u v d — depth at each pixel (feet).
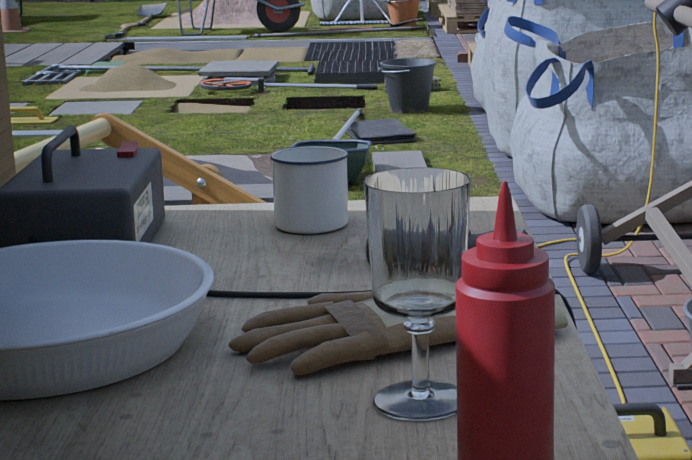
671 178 14.603
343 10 37.012
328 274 3.944
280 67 27.428
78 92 24.854
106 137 8.168
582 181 14.629
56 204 3.890
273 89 25.175
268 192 16.254
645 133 14.658
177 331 3.178
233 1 37.243
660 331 11.494
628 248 14.156
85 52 30.913
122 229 3.924
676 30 11.129
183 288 3.538
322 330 3.230
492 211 4.683
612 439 2.765
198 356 3.271
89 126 7.909
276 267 4.022
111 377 3.064
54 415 2.920
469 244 3.927
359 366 3.191
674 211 14.782
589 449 2.717
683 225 15.017
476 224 4.507
